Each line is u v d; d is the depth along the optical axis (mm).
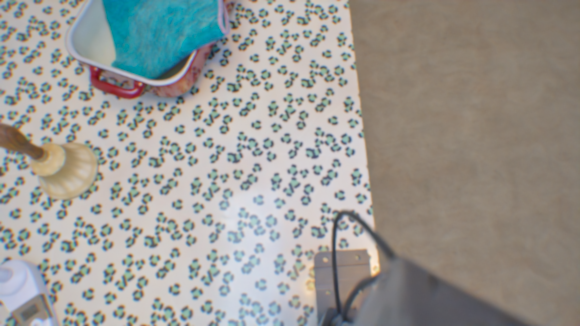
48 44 628
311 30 628
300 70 607
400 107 1481
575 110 1468
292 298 509
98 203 549
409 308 109
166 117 587
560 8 1600
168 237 534
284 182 555
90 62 524
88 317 505
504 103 1481
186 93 598
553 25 1577
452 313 117
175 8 541
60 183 531
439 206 1364
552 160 1413
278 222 538
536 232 1335
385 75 1522
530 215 1353
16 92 603
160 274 520
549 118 1460
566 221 1346
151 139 577
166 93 538
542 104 1477
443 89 1502
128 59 578
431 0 1621
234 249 528
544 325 1247
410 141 1438
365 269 508
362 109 1480
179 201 549
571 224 1342
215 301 509
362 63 1538
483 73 1521
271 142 573
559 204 1364
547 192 1377
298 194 549
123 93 520
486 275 1295
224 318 502
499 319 130
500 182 1389
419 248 1323
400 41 1565
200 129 580
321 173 558
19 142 445
